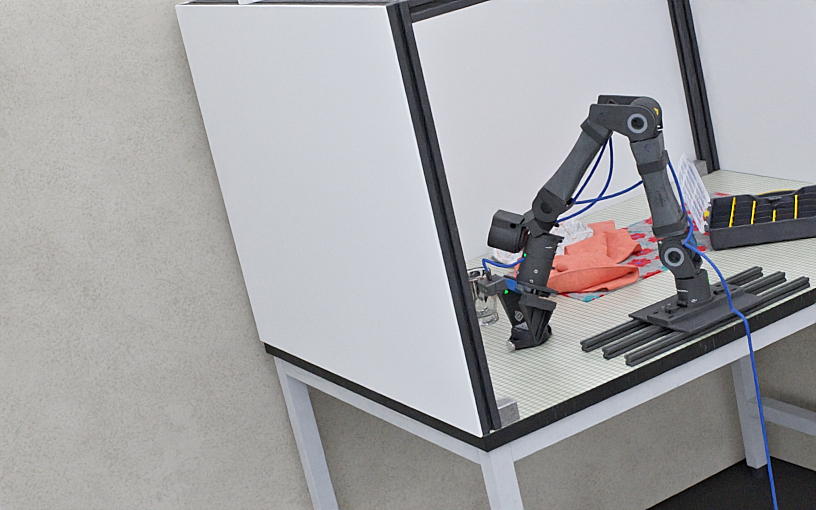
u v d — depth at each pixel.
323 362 3.338
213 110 3.411
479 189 3.838
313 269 3.223
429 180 2.707
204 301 3.581
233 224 3.526
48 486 3.454
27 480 3.428
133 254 3.483
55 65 3.339
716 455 4.393
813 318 3.183
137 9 3.412
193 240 3.549
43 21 3.313
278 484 3.734
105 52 3.390
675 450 4.317
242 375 3.651
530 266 3.174
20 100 3.312
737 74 3.947
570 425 2.930
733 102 3.996
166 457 3.584
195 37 3.366
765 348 4.293
